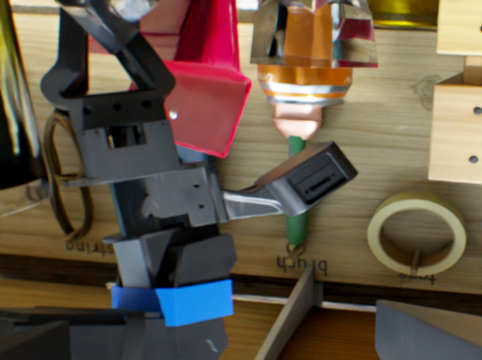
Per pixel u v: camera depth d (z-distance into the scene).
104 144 0.249
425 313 0.099
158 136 0.257
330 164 0.344
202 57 0.450
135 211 0.310
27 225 0.736
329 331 0.659
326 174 0.343
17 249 0.746
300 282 0.676
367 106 0.656
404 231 0.685
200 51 0.449
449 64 0.635
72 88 0.283
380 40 0.637
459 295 0.714
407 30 0.633
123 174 0.252
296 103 0.426
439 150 0.269
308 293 0.696
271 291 0.740
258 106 0.669
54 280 0.770
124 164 0.252
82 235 0.701
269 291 0.740
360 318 0.694
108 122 0.277
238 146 0.683
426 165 0.664
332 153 0.342
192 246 0.315
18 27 0.678
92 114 0.274
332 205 0.687
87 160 0.248
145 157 0.255
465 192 0.666
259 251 0.710
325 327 0.668
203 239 0.323
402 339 0.101
